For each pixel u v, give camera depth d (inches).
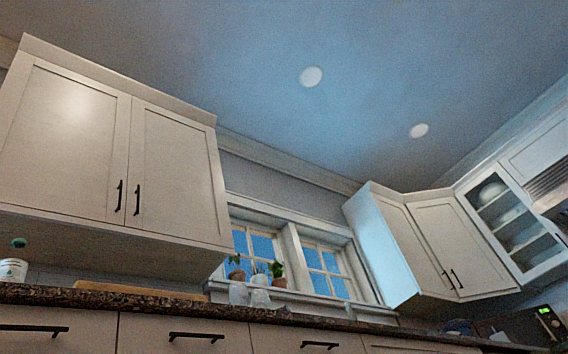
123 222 63.49
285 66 109.94
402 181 159.52
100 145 72.35
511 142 135.36
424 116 136.46
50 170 62.54
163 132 86.08
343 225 132.95
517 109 145.04
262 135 125.42
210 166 87.59
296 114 122.66
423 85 126.60
